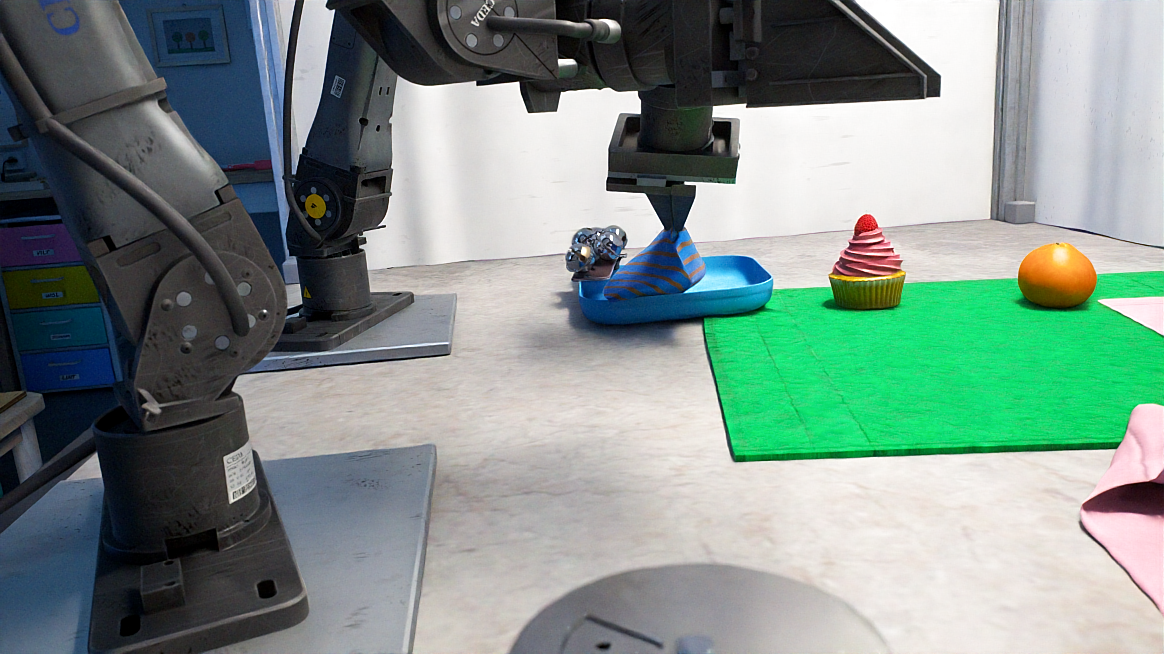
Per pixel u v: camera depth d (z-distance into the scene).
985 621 0.339
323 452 0.556
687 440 0.536
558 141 1.194
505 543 0.425
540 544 0.422
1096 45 1.084
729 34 0.429
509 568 0.402
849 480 0.467
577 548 0.416
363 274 0.823
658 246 0.818
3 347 3.295
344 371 0.729
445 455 0.538
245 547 0.389
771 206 1.238
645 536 0.423
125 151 0.348
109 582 0.367
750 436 0.524
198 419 0.371
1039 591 0.357
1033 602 0.349
